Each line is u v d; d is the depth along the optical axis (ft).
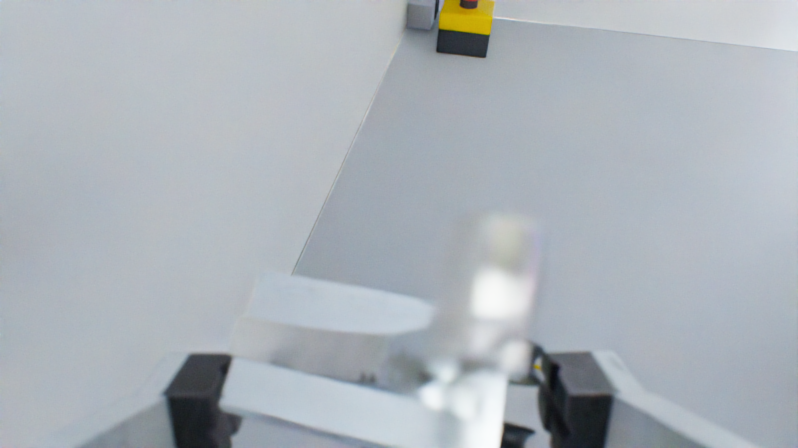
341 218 1.426
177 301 0.738
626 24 2.501
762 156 1.753
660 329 1.191
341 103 1.486
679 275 1.321
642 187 1.593
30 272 0.468
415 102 1.922
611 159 1.699
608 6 2.462
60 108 0.473
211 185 0.784
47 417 0.518
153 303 0.677
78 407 0.562
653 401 0.298
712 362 1.130
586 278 1.299
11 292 0.451
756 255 1.389
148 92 0.597
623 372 0.327
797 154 1.772
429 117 1.847
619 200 1.540
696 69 2.245
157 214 0.654
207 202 0.780
